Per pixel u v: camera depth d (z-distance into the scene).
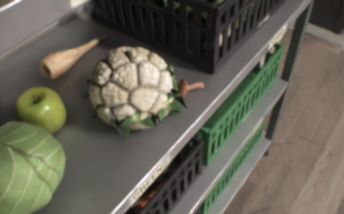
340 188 1.513
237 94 1.213
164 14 0.710
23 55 0.803
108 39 0.838
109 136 0.626
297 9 0.917
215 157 1.037
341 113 1.828
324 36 2.323
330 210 1.441
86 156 0.595
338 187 1.517
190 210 0.918
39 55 0.801
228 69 0.748
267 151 1.642
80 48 0.776
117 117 0.580
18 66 0.775
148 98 0.568
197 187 0.967
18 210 0.454
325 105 1.872
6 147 0.445
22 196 0.440
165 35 0.831
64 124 0.648
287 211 1.446
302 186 1.528
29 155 0.454
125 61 0.579
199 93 0.698
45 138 0.488
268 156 1.648
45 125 0.592
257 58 0.795
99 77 0.572
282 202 1.476
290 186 1.530
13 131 0.472
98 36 0.848
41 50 0.815
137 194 0.561
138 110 0.581
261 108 1.173
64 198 0.539
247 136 1.090
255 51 0.790
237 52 0.789
